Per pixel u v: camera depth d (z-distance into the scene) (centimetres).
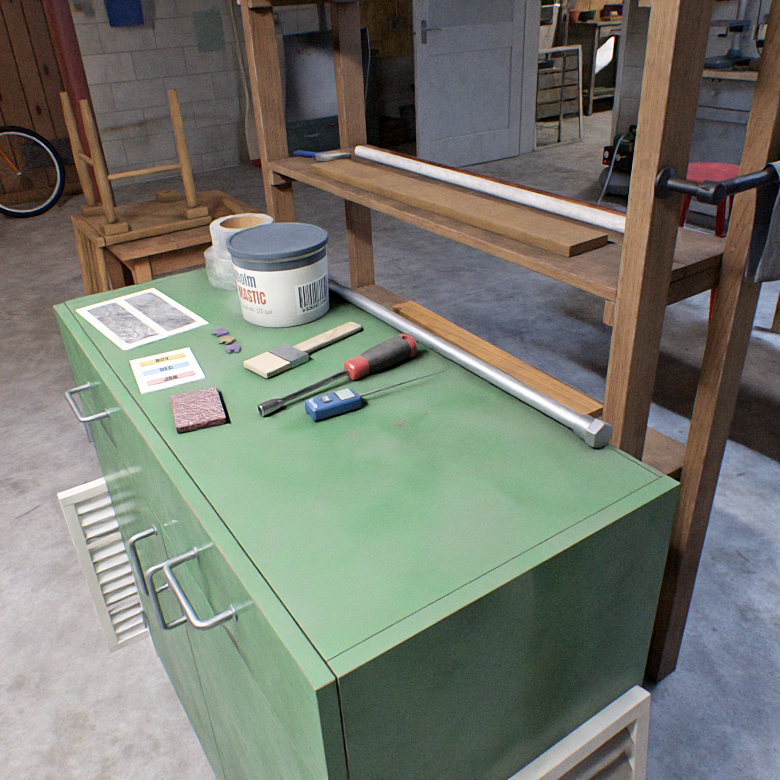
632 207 92.1
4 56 499.2
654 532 70.1
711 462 126.7
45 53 511.8
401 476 72.1
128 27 535.5
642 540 69.4
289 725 62.0
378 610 56.9
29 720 152.8
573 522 64.9
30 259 423.6
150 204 288.7
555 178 535.5
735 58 403.0
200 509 69.2
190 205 268.7
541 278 361.2
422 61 524.0
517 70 570.5
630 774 85.4
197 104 584.3
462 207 130.6
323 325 104.9
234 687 80.8
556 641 67.7
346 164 165.9
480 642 60.3
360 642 54.2
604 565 67.1
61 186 510.4
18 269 408.8
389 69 667.1
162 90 565.6
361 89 188.0
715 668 156.5
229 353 98.2
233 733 93.2
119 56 539.6
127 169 574.1
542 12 735.9
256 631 61.5
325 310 108.1
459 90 551.6
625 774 84.2
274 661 59.2
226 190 548.0
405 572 60.4
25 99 516.0
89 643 170.3
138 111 561.9
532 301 336.3
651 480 69.7
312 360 95.2
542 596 63.0
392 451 76.0
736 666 156.7
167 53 557.2
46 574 191.3
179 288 120.5
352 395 83.2
